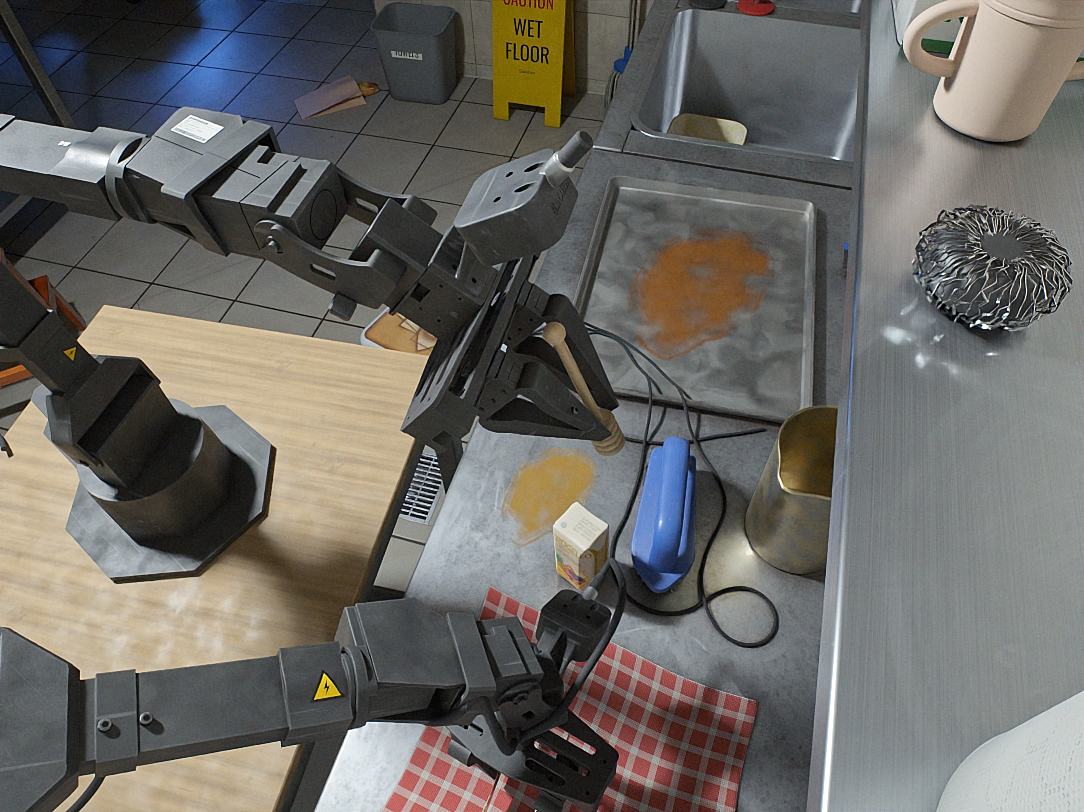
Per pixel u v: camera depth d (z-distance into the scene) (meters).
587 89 2.904
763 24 1.437
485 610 0.731
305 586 0.726
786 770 0.639
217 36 3.269
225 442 0.819
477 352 0.410
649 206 1.089
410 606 0.462
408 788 0.637
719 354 0.918
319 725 0.393
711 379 0.895
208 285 2.313
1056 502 0.308
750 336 0.934
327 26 3.291
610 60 2.784
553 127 2.774
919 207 0.422
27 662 0.351
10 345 0.590
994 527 0.302
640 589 0.742
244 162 0.385
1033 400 0.339
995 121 0.444
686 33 1.485
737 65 1.512
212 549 0.742
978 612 0.281
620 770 0.642
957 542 0.298
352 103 2.894
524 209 0.324
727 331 0.940
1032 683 0.264
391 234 0.374
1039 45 0.404
